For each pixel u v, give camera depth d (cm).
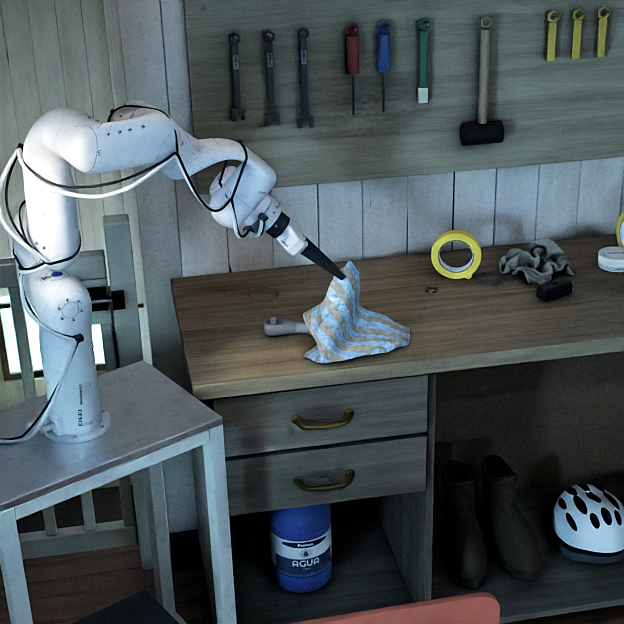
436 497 328.3
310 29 265.7
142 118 201.6
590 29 278.3
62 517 751.9
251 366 246.0
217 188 231.7
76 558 329.5
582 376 319.9
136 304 289.4
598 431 329.0
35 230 207.2
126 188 203.8
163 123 203.4
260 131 273.8
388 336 252.0
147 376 245.0
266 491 255.6
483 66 272.9
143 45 262.1
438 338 255.1
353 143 279.4
